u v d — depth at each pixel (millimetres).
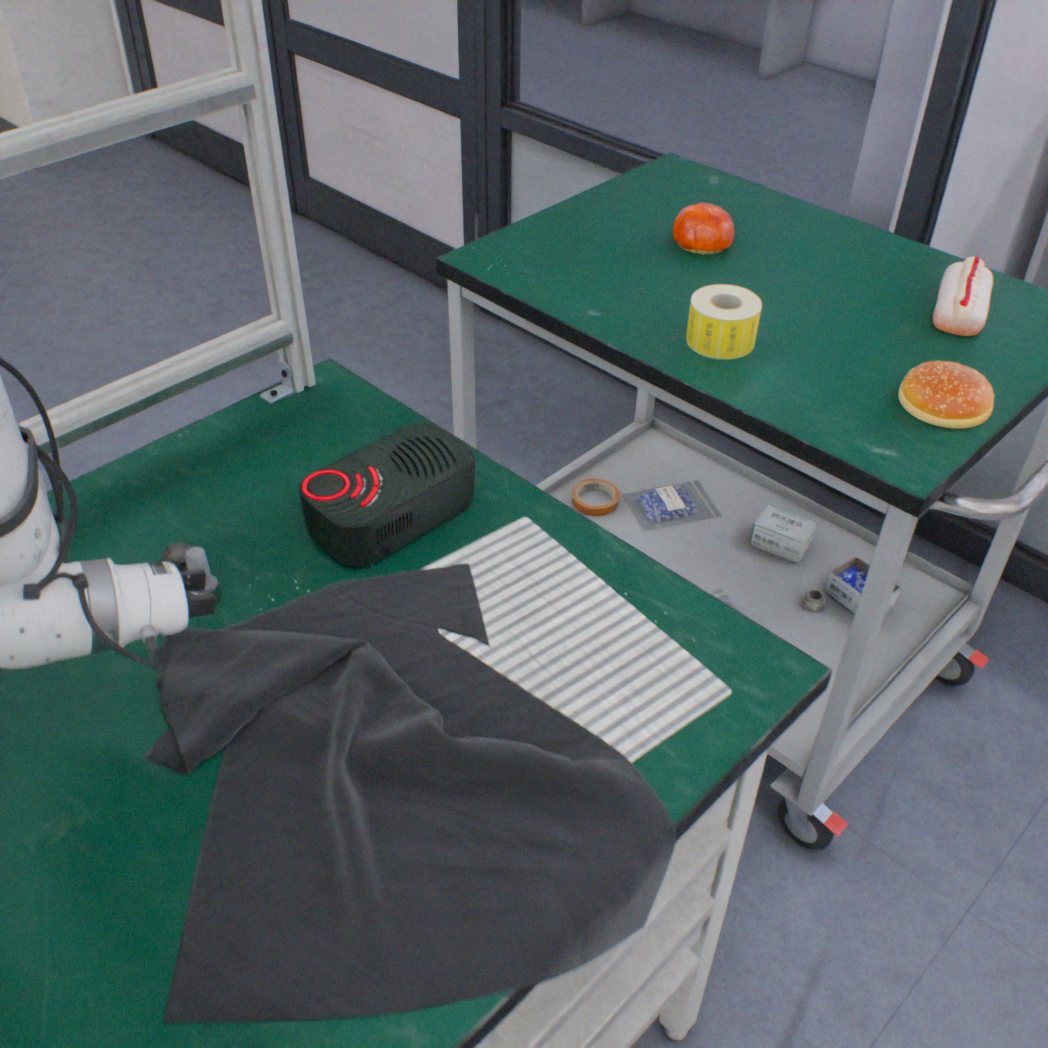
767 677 1036
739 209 1825
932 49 1949
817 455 1322
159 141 4047
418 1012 789
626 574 1142
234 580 1127
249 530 1188
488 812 912
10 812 911
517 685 1018
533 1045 898
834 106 4418
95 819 908
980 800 1877
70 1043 767
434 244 3148
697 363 1460
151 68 3842
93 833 898
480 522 1203
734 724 992
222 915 842
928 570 2023
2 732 975
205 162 3873
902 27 1968
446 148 2933
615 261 1680
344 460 1175
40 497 792
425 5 2730
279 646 1029
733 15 4981
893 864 1780
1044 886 1751
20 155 981
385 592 1111
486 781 924
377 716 980
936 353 1485
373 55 2939
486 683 1019
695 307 1451
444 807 916
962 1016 1588
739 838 1220
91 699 1005
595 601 1108
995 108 2294
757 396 1401
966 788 1896
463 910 847
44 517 796
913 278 1647
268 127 1179
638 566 1152
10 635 824
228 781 936
